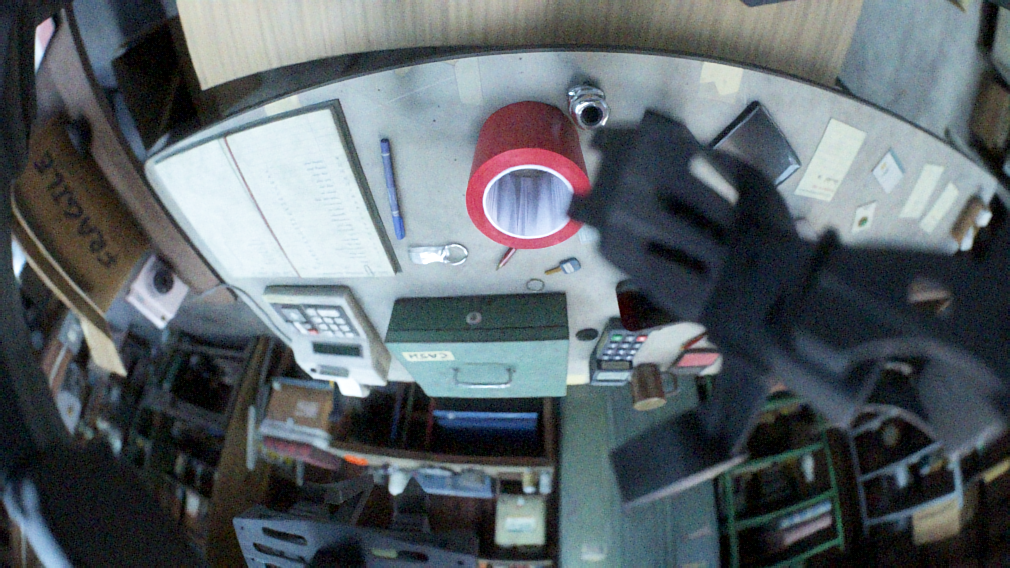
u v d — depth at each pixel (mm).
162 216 433
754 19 308
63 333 435
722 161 96
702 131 327
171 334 2507
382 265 506
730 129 316
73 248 283
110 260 379
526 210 357
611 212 88
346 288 570
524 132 276
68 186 254
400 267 529
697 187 96
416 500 181
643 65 280
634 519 1563
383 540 137
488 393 693
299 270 523
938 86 501
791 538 1277
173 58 636
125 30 527
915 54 477
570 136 300
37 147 155
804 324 66
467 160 380
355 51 390
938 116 601
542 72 296
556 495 2162
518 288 562
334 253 488
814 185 351
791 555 1253
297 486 2239
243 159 348
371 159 378
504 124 296
